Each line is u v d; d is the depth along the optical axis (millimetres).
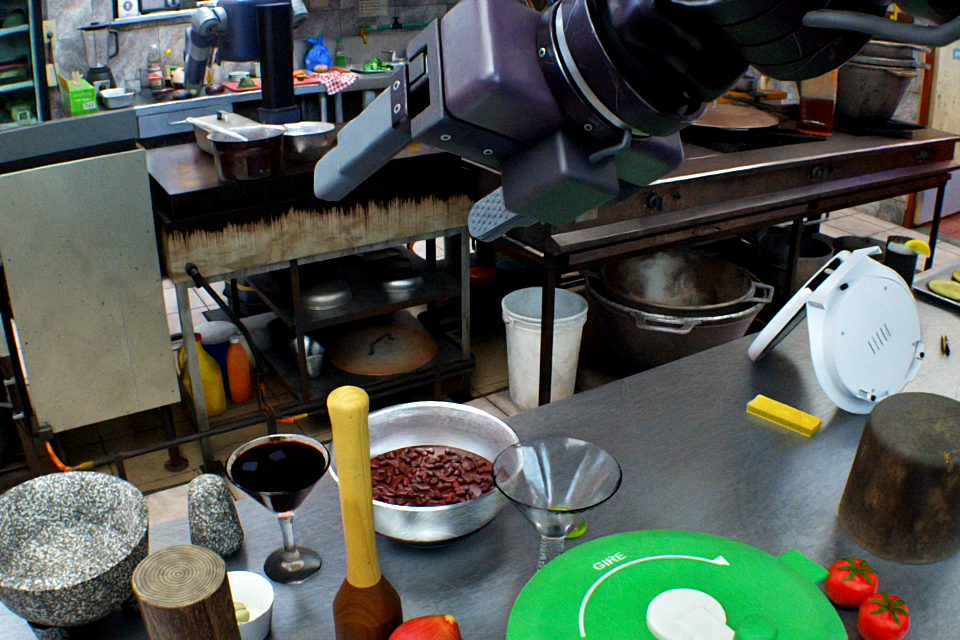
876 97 3491
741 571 649
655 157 342
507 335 2937
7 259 2076
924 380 1279
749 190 2895
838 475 1043
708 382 1283
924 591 824
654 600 606
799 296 1172
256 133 2508
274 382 3157
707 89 297
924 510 844
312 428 2860
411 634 706
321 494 1014
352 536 721
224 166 2352
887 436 869
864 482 900
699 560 663
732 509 985
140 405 2441
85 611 696
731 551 676
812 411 1197
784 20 244
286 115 3391
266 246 2427
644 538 697
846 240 3928
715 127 3140
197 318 3693
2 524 761
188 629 628
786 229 4109
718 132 3157
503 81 288
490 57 288
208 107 3858
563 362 2893
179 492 2489
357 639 746
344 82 4174
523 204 326
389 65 4659
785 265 3470
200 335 2854
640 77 286
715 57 288
